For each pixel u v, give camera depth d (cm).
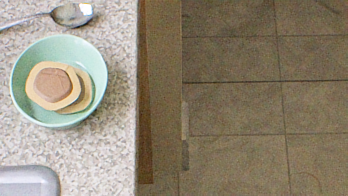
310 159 188.6
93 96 81.8
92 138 80.1
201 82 198.4
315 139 191.2
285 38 205.5
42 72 81.0
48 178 77.3
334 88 198.4
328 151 189.7
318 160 188.5
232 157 188.4
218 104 195.4
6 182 77.2
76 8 87.1
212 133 191.5
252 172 186.6
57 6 88.0
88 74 83.1
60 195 77.0
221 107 195.0
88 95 81.2
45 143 79.7
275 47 204.0
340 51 203.9
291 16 209.0
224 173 186.3
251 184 185.1
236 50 203.3
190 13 208.8
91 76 83.0
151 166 180.1
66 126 78.4
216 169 186.8
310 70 200.8
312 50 203.8
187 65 200.8
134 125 80.9
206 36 205.3
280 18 208.6
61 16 86.8
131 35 86.3
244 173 186.4
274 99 196.5
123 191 77.3
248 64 201.3
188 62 201.3
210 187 184.5
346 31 207.0
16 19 85.7
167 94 168.3
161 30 155.7
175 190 184.0
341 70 201.0
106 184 77.6
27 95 81.7
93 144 79.7
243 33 206.0
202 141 190.3
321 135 191.8
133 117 81.4
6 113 81.3
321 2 211.4
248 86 198.1
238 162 187.8
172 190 183.9
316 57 202.8
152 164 179.7
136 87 83.3
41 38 85.9
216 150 189.2
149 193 183.5
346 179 186.2
